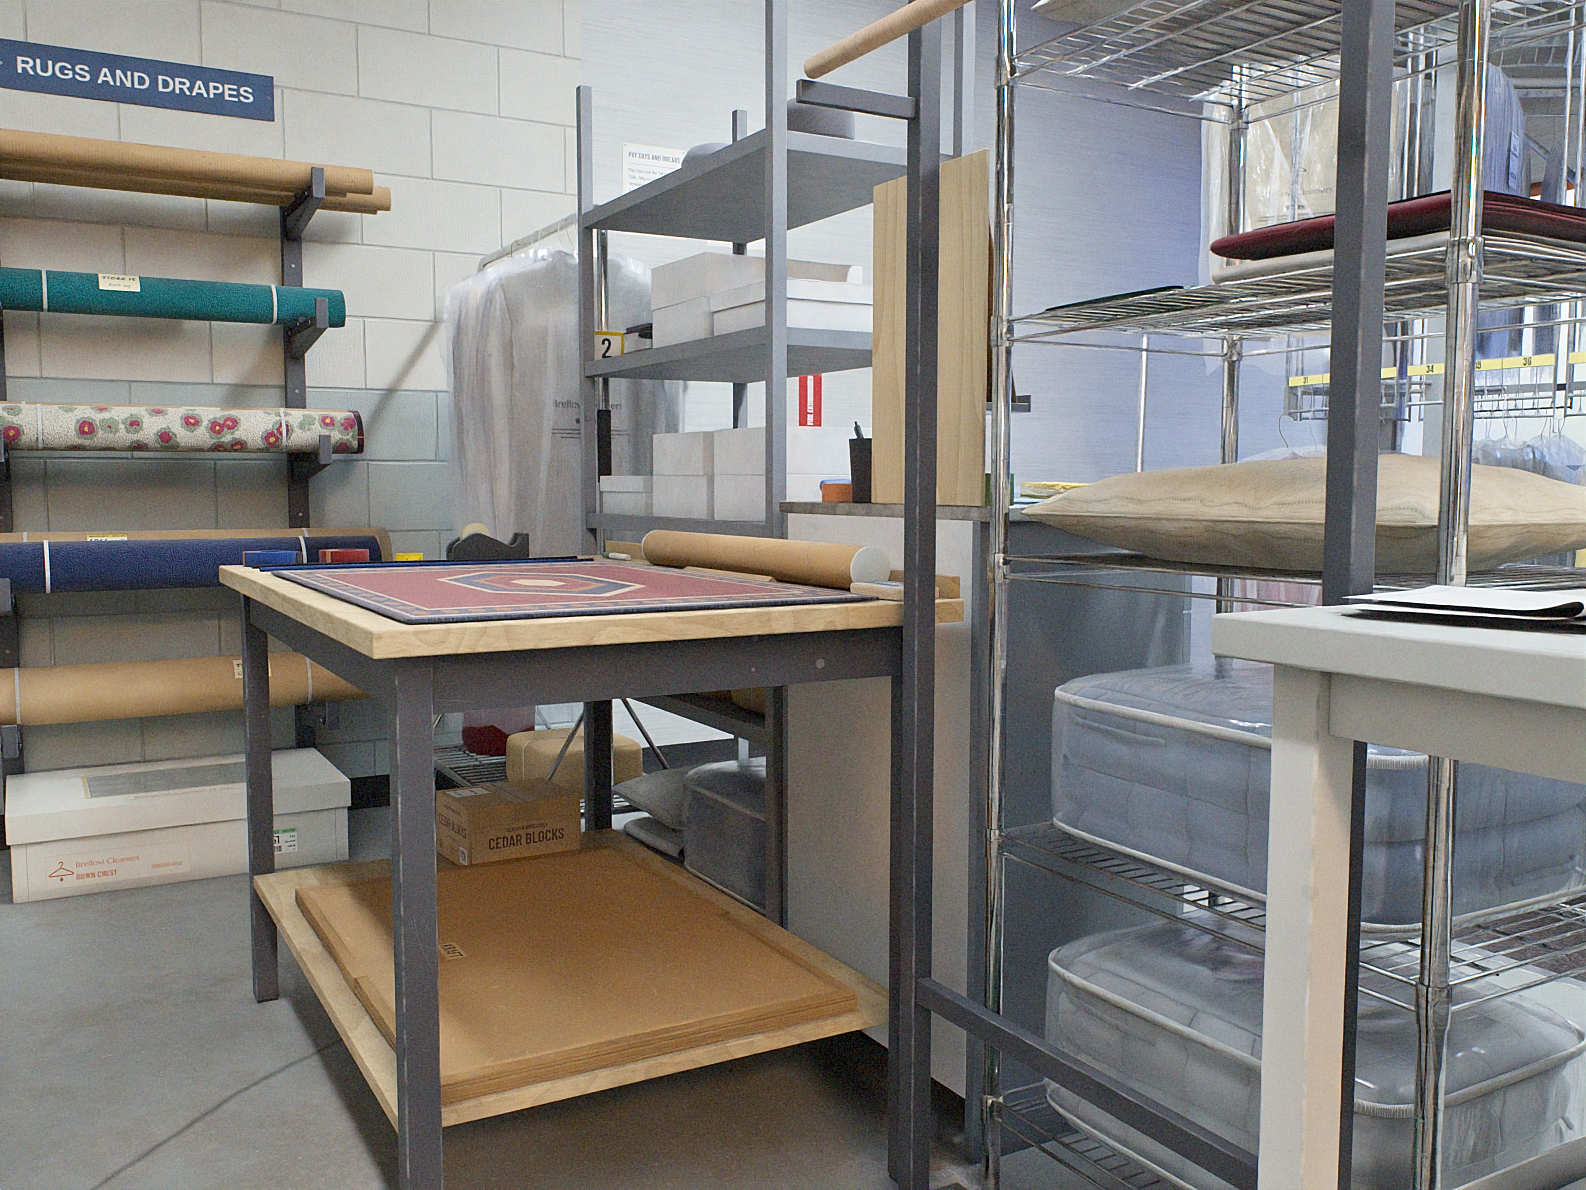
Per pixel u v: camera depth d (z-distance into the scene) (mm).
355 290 3827
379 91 3819
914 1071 1706
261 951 2466
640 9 4185
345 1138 1965
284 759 3645
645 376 3038
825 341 2370
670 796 2945
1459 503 1173
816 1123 2013
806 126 2486
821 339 2366
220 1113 2043
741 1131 1988
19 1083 2144
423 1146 1489
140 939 2817
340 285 3806
